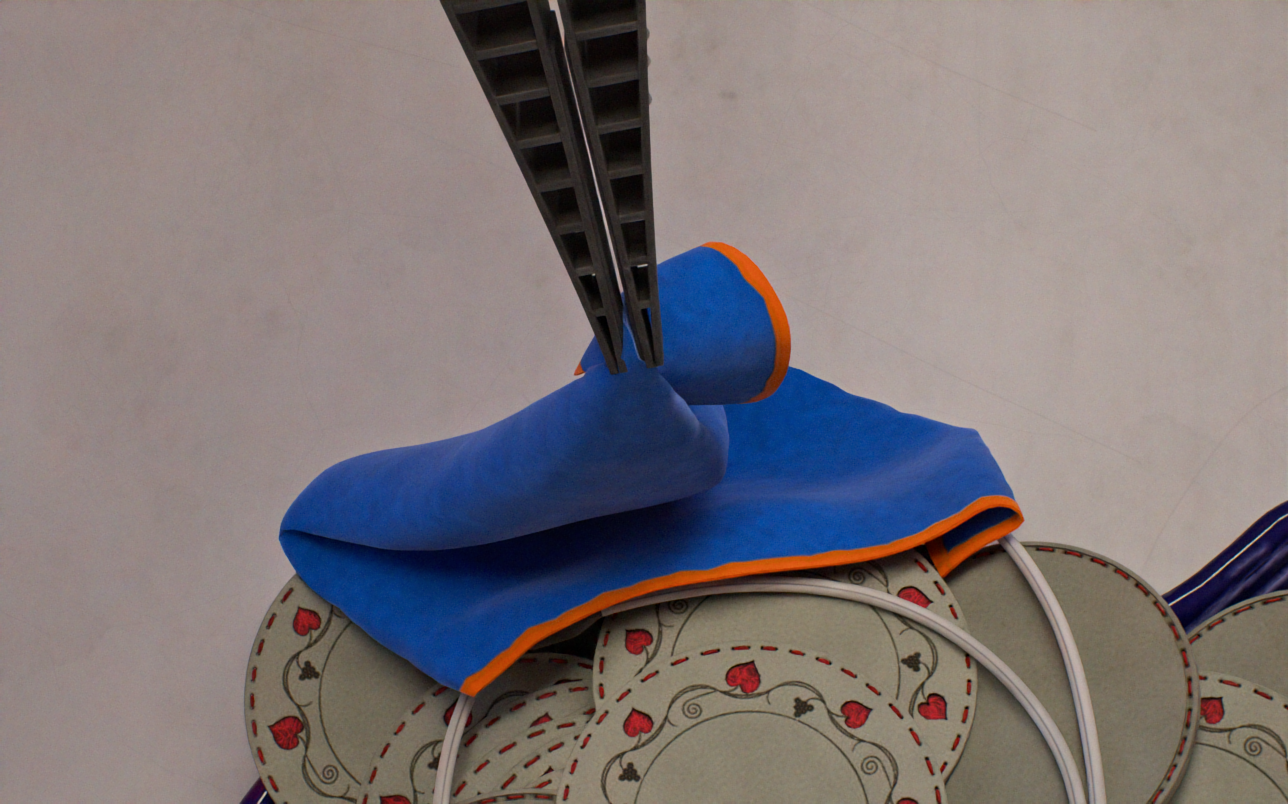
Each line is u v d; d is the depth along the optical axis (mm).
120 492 865
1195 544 818
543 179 628
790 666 753
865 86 892
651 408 672
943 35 896
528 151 629
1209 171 866
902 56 895
